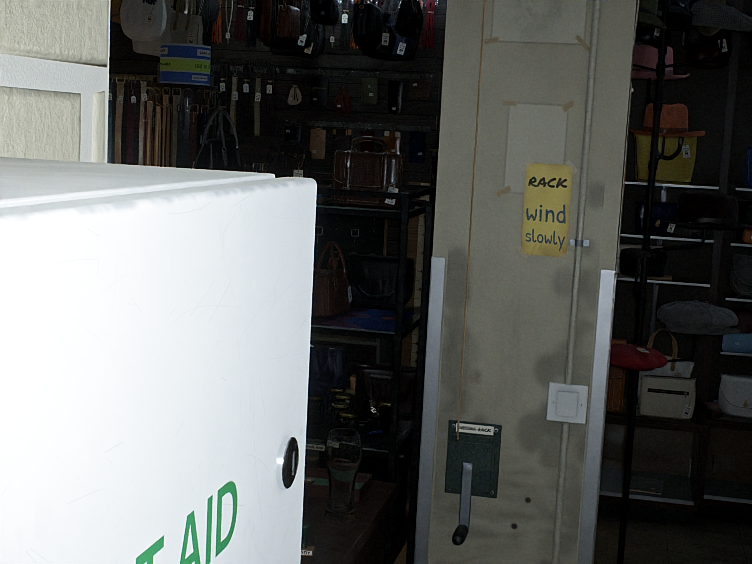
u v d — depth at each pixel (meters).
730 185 5.717
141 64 6.557
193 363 0.375
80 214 0.291
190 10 5.627
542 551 2.626
